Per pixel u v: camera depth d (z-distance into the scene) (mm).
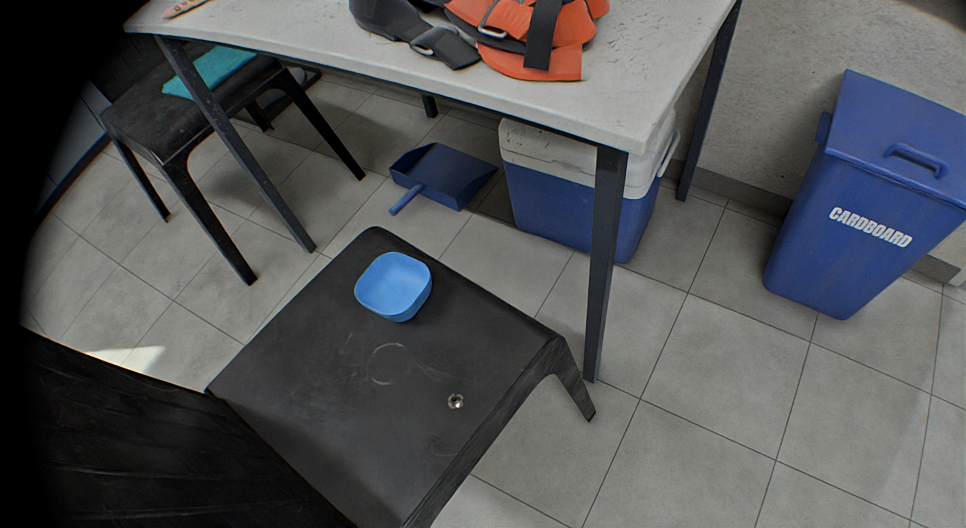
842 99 855
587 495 1004
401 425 629
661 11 546
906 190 784
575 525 977
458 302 715
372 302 708
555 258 1289
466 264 1287
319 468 604
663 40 515
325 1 592
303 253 1322
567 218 1200
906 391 1087
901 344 1144
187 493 387
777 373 1119
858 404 1077
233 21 589
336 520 548
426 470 601
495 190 1409
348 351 681
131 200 1469
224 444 526
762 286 1232
